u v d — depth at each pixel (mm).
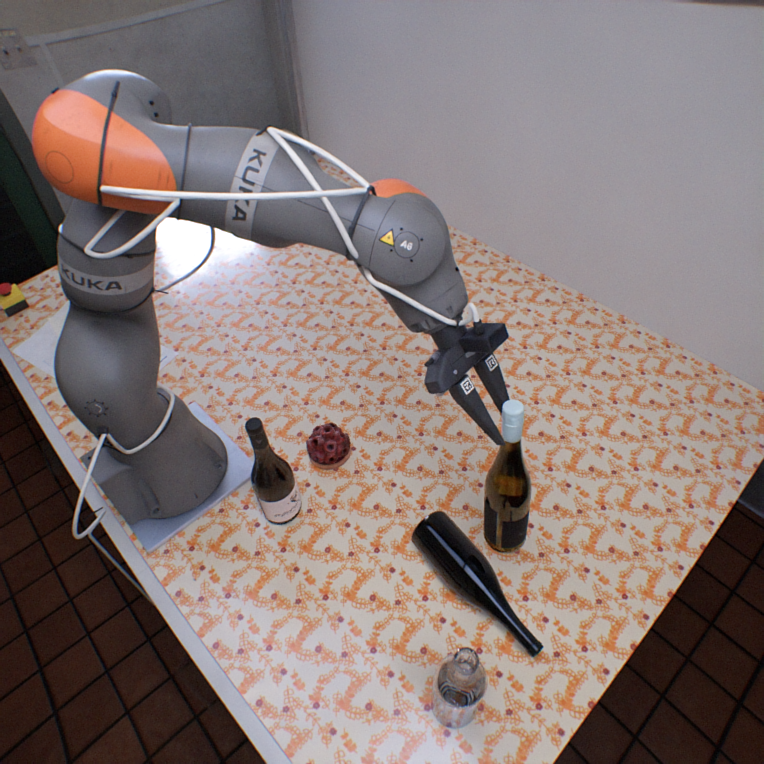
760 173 1100
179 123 2779
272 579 1077
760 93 1029
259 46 2839
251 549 1119
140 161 622
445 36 1485
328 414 1346
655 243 1367
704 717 1590
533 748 870
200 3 2517
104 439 971
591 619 1008
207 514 1174
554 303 1597
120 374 893
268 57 2908
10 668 1730
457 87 1551
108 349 890
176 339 1537
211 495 1190
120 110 629
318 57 1908
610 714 1600
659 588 1041
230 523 1159
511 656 970
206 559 1107
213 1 2551
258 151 665
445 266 722
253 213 675
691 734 1564
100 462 1072
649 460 1235
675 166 1225
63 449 1298
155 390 979
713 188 1188
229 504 1189
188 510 1161
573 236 1537
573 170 1426
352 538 1130
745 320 1294
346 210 653
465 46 1457
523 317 1561
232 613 1033
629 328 1520
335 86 1927
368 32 1677
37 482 2193
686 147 1184
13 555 1982
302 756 871
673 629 1756
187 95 2727
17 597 1876
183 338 1539
